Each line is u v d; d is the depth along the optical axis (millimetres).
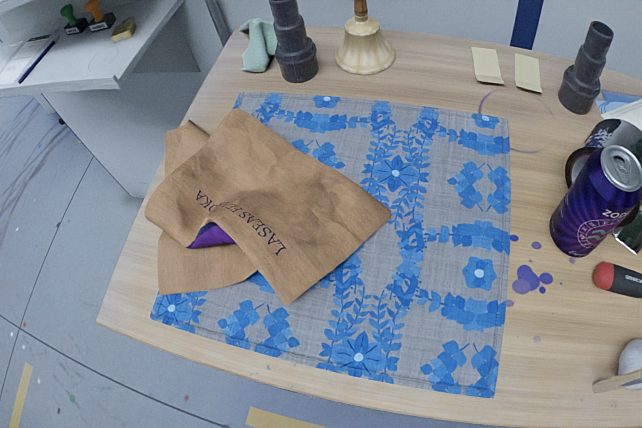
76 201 1650
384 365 335
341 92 495
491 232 377
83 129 1189
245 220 368
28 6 699
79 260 1493
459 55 502
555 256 355
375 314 359
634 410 262
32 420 1172
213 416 1140
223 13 676
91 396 1208
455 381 318
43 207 1675
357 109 475
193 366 1228
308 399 1133
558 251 356
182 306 390
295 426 1097
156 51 673
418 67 500
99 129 1165
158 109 999
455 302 351
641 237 341
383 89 488
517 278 352
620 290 309
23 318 1399
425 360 331
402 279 370
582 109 420
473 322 339
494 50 498
